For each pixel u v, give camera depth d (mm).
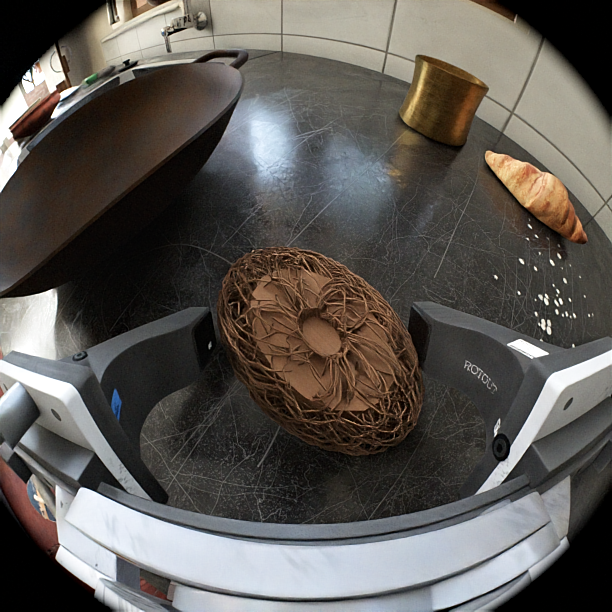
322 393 81
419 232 146
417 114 184
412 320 98
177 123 164
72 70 628
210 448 98
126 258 134
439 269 137
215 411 105
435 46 192
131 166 167
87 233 68
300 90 226
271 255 101
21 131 246
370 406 80
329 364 84
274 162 167
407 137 192
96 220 67
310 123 192
